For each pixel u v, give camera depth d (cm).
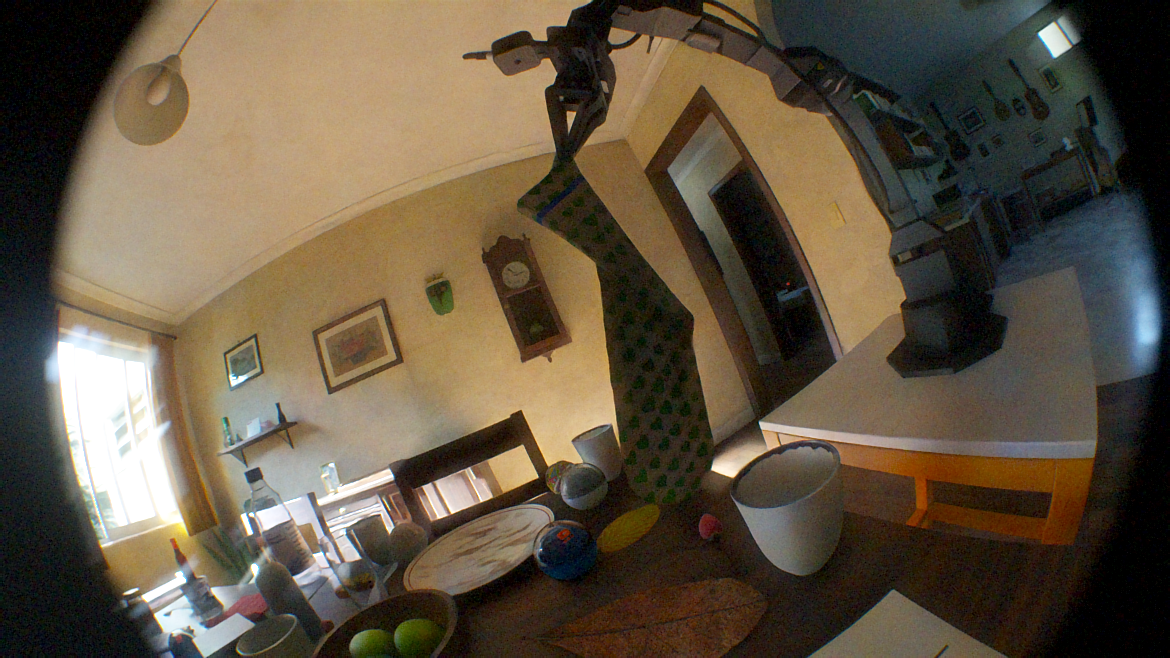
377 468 168.2
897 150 165.7
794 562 16.3
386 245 194.2
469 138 190.1
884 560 13.9
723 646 14.2
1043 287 19.8
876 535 16.5
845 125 26.7
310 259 176.2
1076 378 7.7
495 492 162.8
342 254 184.1
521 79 159.3
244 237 133.9
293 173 125.9
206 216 95.0
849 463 32.1
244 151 87.6
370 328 182.0
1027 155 152.8
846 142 109.2
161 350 96.8
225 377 139.6
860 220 116.9
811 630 12.3
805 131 122.1
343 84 99.7
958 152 258.9
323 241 180.9
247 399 144.5
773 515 16.3
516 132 206.4
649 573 26.5
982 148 223.3
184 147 53.2
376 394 177.1
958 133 244.7
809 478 21.1
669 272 244.5
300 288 171.2
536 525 44.8
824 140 115.6
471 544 45.0
